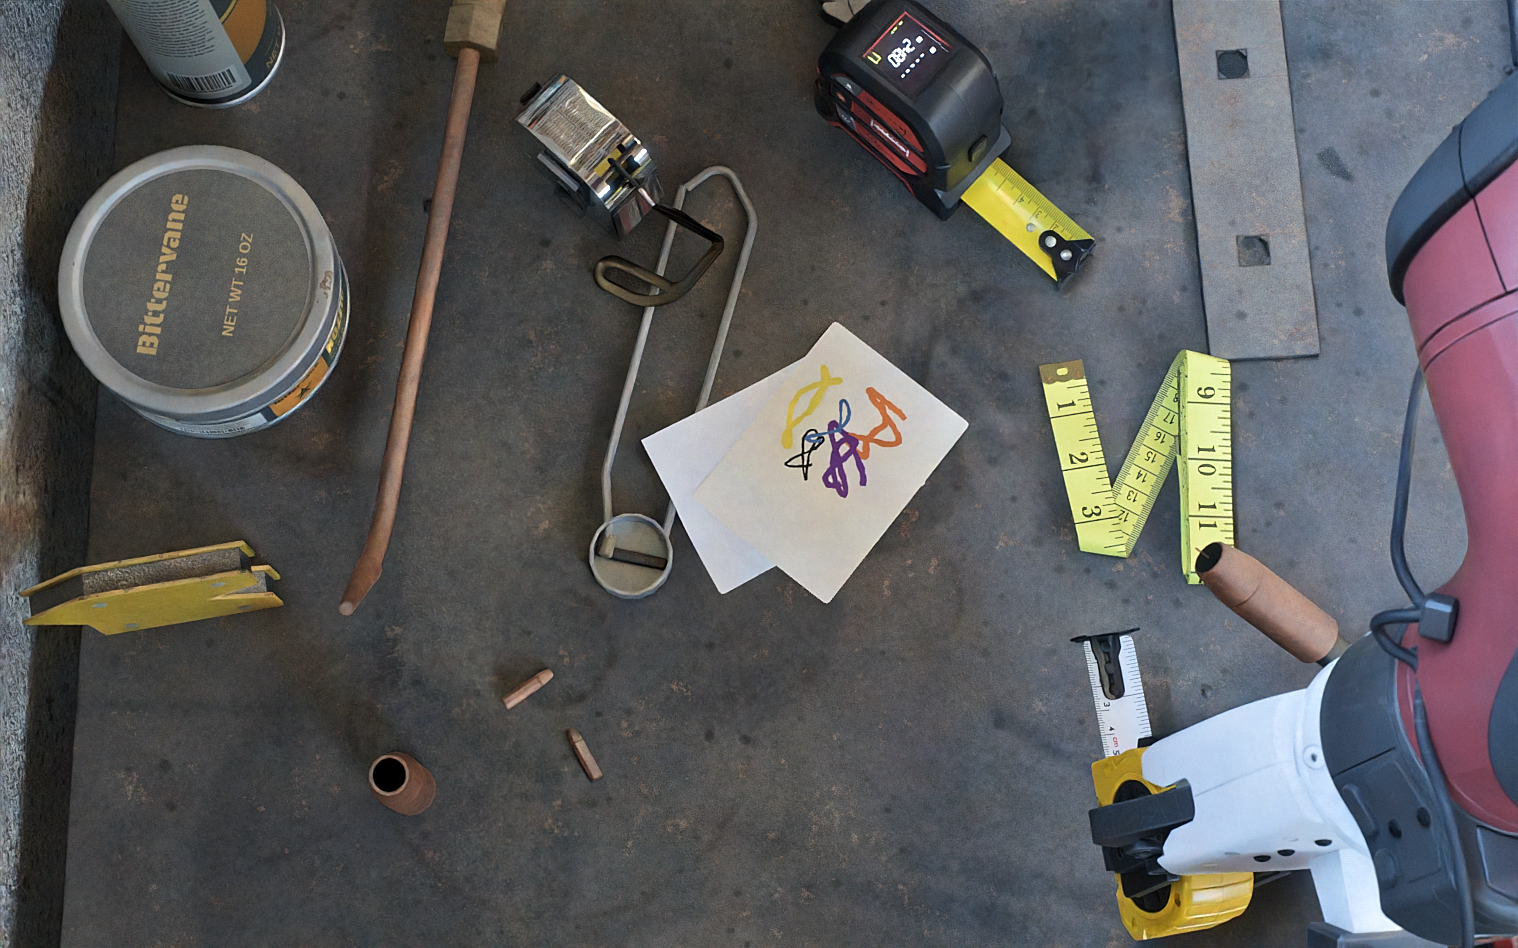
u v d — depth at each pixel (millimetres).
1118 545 1065
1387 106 1122
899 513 1081
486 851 1050
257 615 1073
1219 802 827
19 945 1069
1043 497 1083
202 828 1053
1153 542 1078
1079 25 1131
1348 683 768
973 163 1084
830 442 1087
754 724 1061
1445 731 711
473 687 1065
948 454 1087
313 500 1084
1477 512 685
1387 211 1111
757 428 1089
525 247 1109
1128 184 1114
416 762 1012
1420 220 696
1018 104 1123
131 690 1066
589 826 1052
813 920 1043
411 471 1087
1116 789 980
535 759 1058
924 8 1049
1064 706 1062
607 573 1074
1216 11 1127
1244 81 1120
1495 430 672
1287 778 796
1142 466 1084
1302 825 798
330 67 1129
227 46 1070
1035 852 1049
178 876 1048
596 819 1053
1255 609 986
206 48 1061
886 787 1055
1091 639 1010
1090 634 1069
